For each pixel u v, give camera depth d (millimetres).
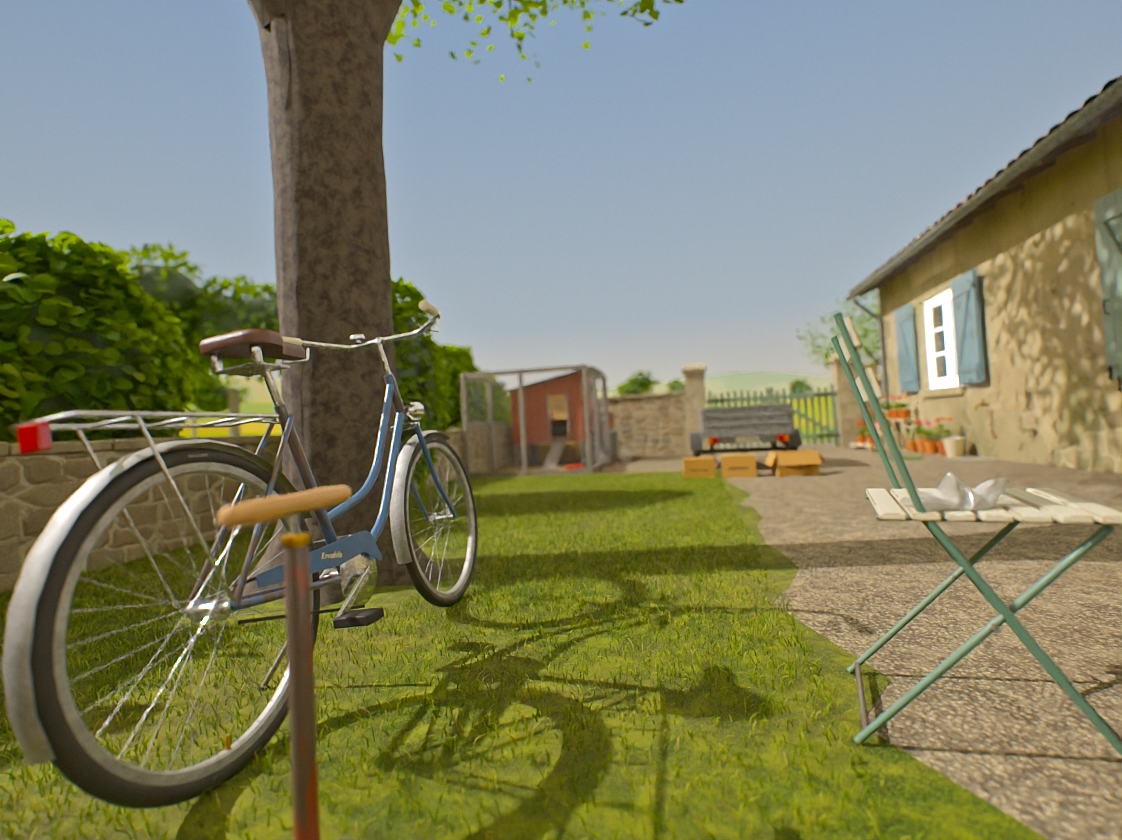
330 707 1364
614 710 1278
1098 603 1797
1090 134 4916
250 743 1148
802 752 1082
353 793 1028
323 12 2499
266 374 1385
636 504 4531
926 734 1124
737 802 950
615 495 5116
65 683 850
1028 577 2103
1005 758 1034
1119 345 4665
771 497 4542
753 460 6189
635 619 1866
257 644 1818
